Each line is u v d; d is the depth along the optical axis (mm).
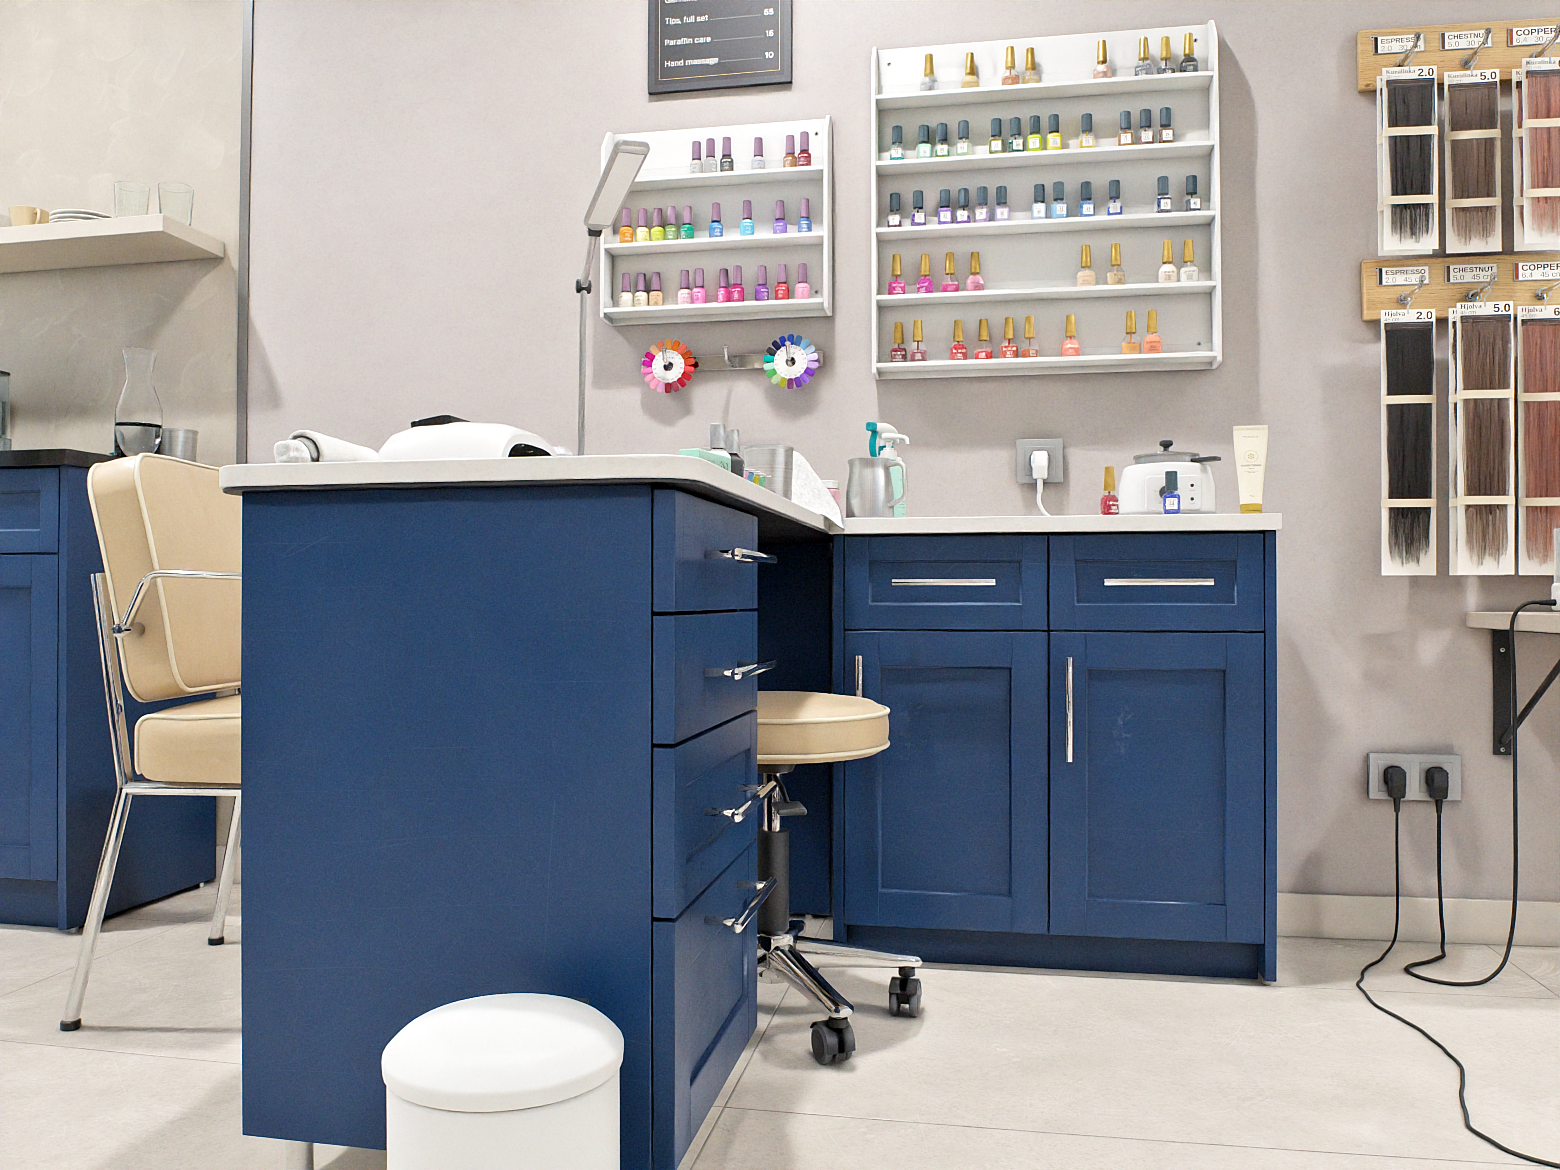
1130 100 2240
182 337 2627
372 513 1187
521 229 2479
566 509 1149
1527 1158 1288
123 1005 1793
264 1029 1203
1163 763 1919
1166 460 2039
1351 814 2163
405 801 1177
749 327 2385
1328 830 2170
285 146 2585
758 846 1751
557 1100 906
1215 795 1903
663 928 1127
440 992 1167
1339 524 2173
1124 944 1968
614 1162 968
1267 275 2202
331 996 1189
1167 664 1914
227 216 2610
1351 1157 1304
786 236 2302
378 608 1185
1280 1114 1417
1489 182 2088
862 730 1648
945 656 1980
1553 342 2067
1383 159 2096
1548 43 2038
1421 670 2144
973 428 2300
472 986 1161
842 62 2357
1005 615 1963
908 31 2333
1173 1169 1282
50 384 2690
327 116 2567
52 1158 1294
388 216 2537
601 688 1140
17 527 2190
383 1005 1179
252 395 2592
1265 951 1880
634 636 1134
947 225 2244
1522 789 2109
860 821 2003
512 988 1153
